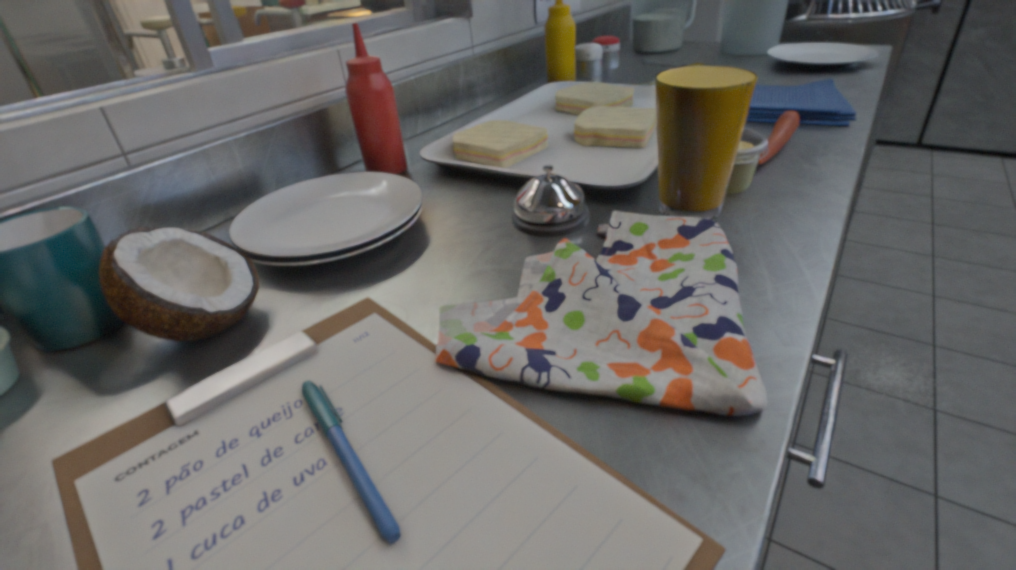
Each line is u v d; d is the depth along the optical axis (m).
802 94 0.818
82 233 0.412
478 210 0.594
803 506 1.204
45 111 0.503
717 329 0.354
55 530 0.287
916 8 1.293
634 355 0.357
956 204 2.357
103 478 0.308
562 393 0.346
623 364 0.351
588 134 0.728
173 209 0.568
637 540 0.253
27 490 0.312
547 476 0.287
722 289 0.395
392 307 0.444
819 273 0.440
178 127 0.575
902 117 2.873
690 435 0.309
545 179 0.532
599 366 0.350
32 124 0.473
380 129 0.664
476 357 0.354
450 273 0.484
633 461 0.297
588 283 0.408
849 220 1.944
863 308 1.788
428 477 0.292
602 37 1.159
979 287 1.838
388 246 0.537
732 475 0.285
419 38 0.837
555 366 0.347
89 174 0.518
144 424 0.345
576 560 0.247
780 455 0.294
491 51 0.961
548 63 1.028
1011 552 1.085
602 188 0.576
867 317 1.747
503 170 0.633
